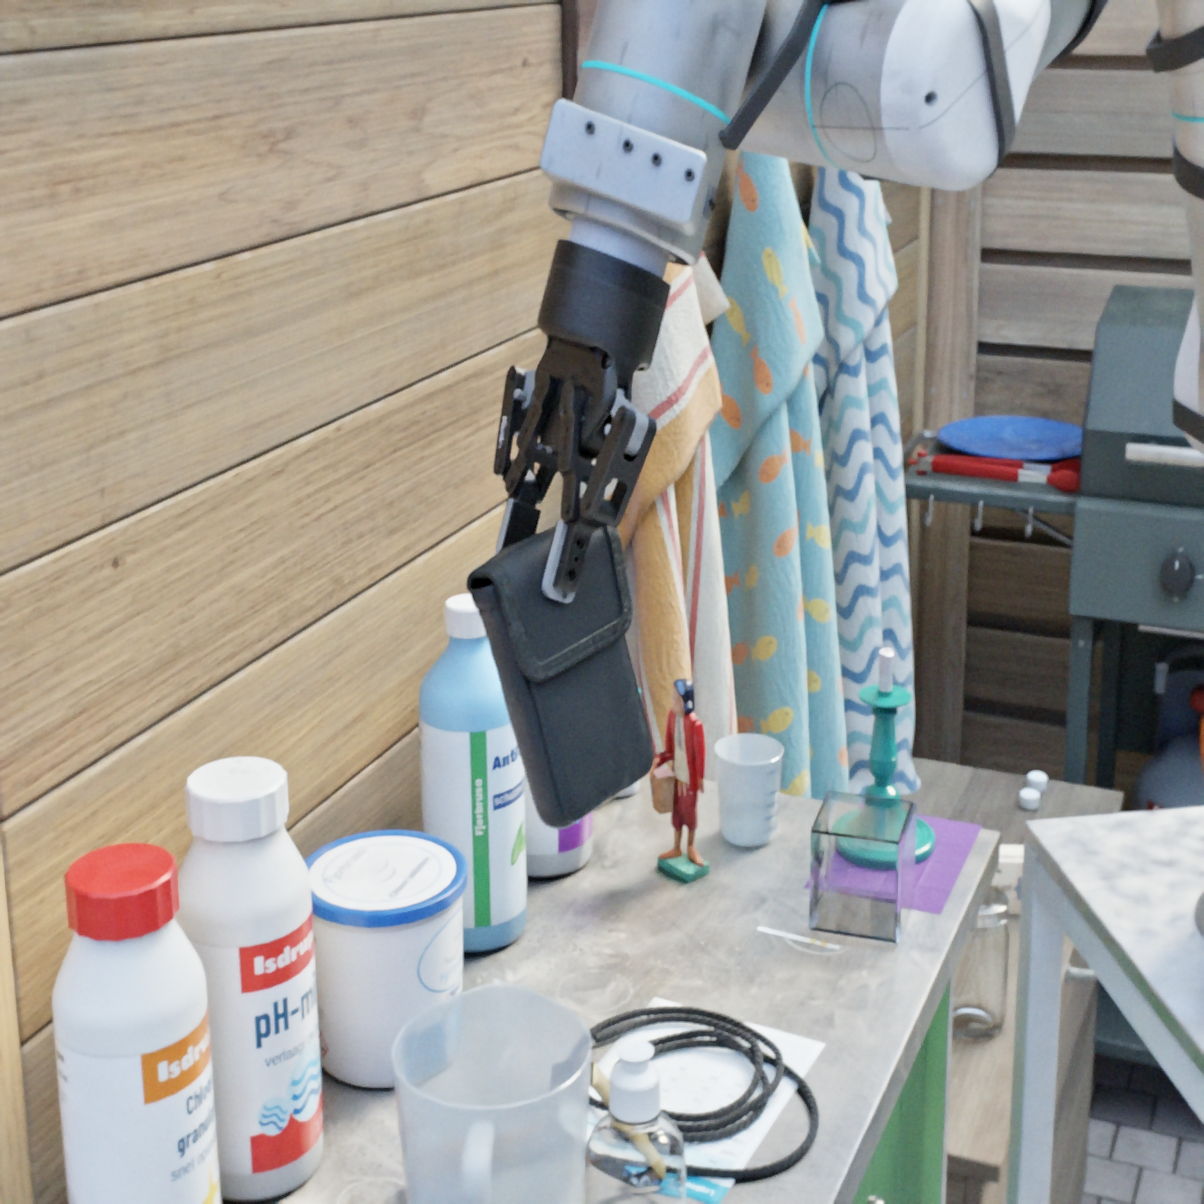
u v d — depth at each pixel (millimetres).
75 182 1145
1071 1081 2553
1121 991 1520
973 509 3418
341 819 1521
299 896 1219
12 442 1112
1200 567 2708
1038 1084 1758
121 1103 1086
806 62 1096
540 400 1127
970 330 3329
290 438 1400
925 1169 1744
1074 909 1615
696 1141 1296
